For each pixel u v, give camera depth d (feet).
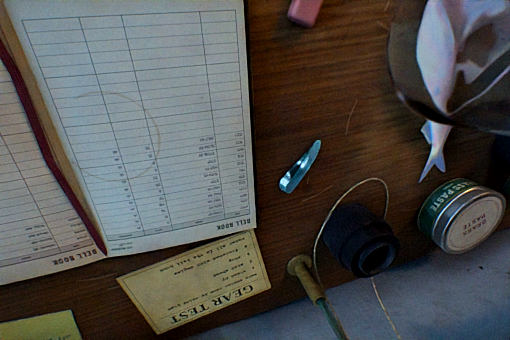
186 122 0.695
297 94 0.778
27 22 0.538
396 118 0.911
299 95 0.781
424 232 1.170
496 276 1.202
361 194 1.022
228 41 0.639
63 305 0.880
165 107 0.665
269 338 1.090
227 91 0.690
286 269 1.094
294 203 0.953
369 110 0.868
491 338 0.987
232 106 0.710
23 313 0.853
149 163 0.717
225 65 0.661
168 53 0.616
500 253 1.306
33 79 0.585
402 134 0.948
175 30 0.600
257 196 0.885
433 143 0.971
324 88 0.793
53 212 0.712
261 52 0.701
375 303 1.164
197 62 0.641
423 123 0.952
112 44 0.581
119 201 0.747
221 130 0.730
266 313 1.187
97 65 0.592
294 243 1.041
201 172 0.768
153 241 0.828
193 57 0.634
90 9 0.546
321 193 0.967
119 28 0.572
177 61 0.628
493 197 1.033
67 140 0.653
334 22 0.718
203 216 0.835
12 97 0.582
